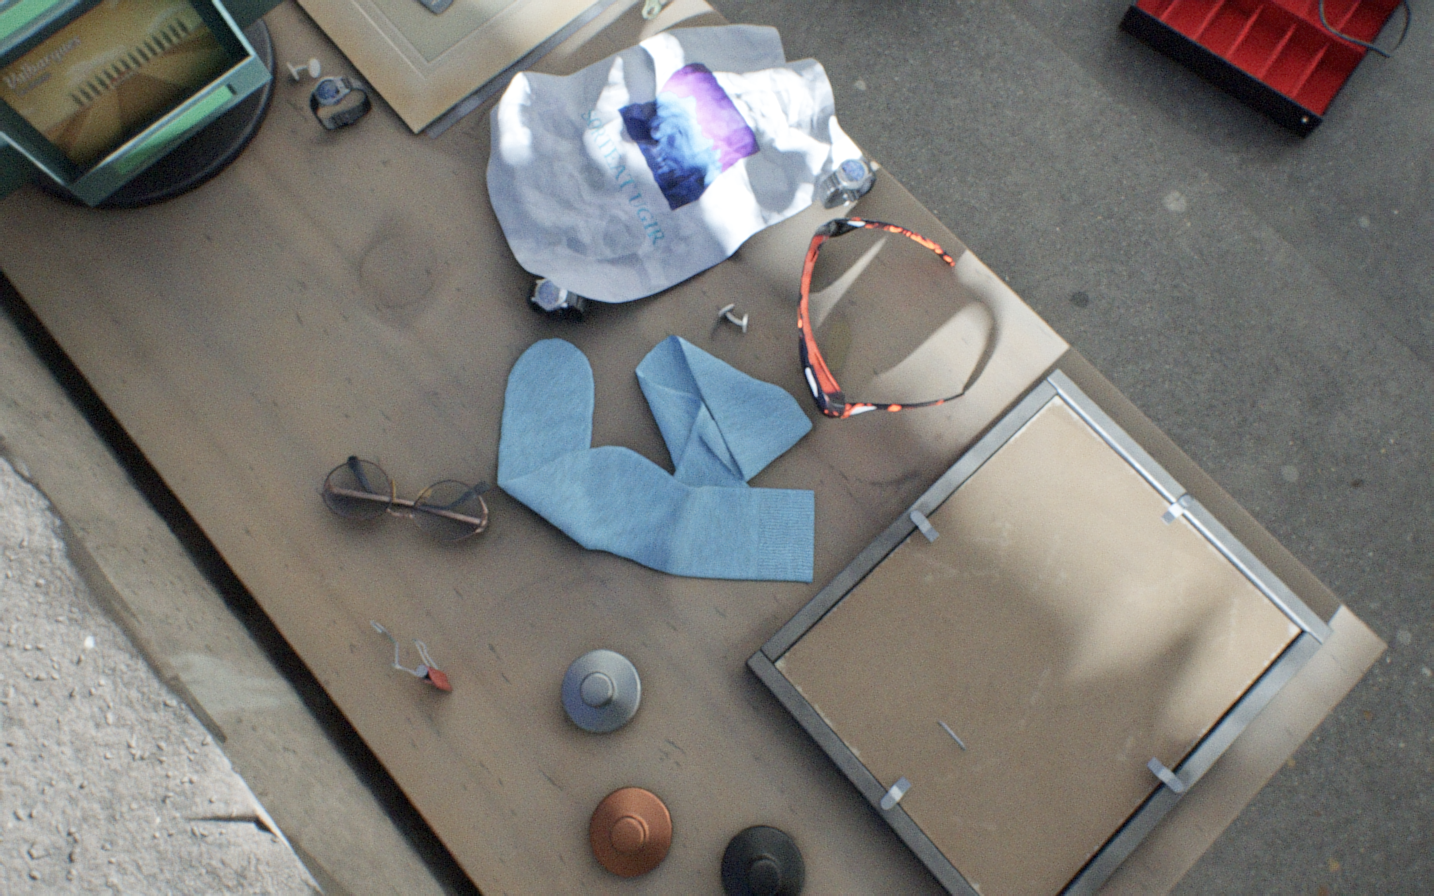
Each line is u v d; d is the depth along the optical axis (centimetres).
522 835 68.0
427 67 83.4
